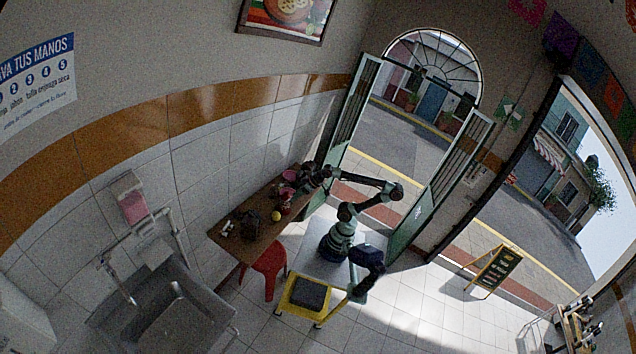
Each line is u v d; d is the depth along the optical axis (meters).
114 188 0.380
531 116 1.283
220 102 0.692
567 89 0.956
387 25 1.469
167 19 0.318
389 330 1.653
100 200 0.369
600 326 0.729
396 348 1.521
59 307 0.205
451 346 1.607
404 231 2.167
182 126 0.583
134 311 0.515
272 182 1.475
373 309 1.790
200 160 0.748
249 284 1.620
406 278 2.182
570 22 0.511
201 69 0.533
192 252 0.951
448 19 1.229
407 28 1.419
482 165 1.689
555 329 1.910
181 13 0.341
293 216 1.305
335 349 1.411
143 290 0.597
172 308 0.701
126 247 0.514
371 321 1.688
